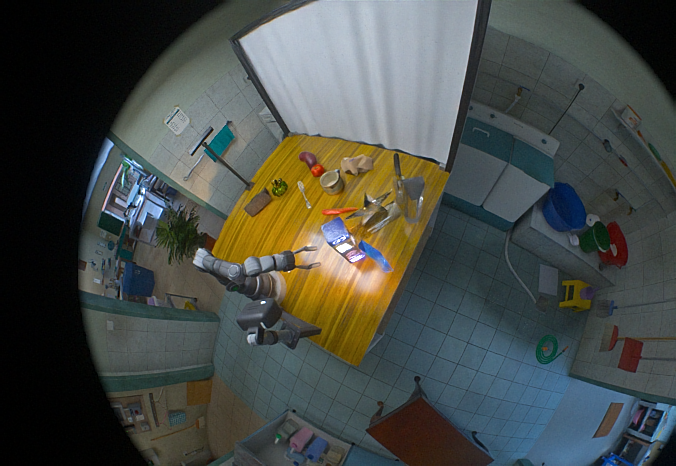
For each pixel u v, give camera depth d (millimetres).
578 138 785
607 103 384
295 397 1418
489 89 866
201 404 1215
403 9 193
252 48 298
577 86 440
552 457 1040
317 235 813
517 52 489
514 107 904
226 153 1027
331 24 257
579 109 587
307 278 772
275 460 846
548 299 1529
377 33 296
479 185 1273
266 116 997
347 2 164
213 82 475
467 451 874
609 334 994
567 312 1483
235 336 1560
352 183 865
